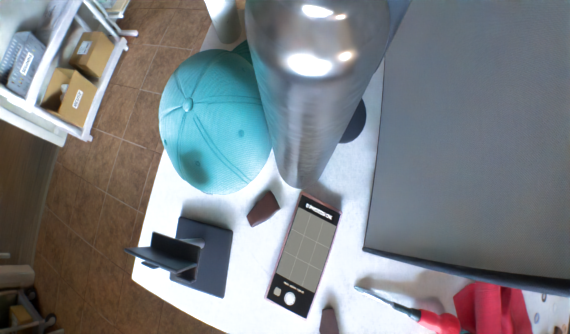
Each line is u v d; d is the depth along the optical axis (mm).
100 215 1142
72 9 869
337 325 267
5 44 691
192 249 222
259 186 323
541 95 62
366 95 344
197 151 236
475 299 249
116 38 1276
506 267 70
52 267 1084
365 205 308
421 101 196
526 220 64
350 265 291
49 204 1187
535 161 64
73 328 988
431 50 184
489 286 220
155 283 301
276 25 79
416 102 208
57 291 1045
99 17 1082
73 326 991
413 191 185
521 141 73
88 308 1017
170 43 1374
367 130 331
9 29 691
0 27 631
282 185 322
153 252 204
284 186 321
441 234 130
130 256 1078
